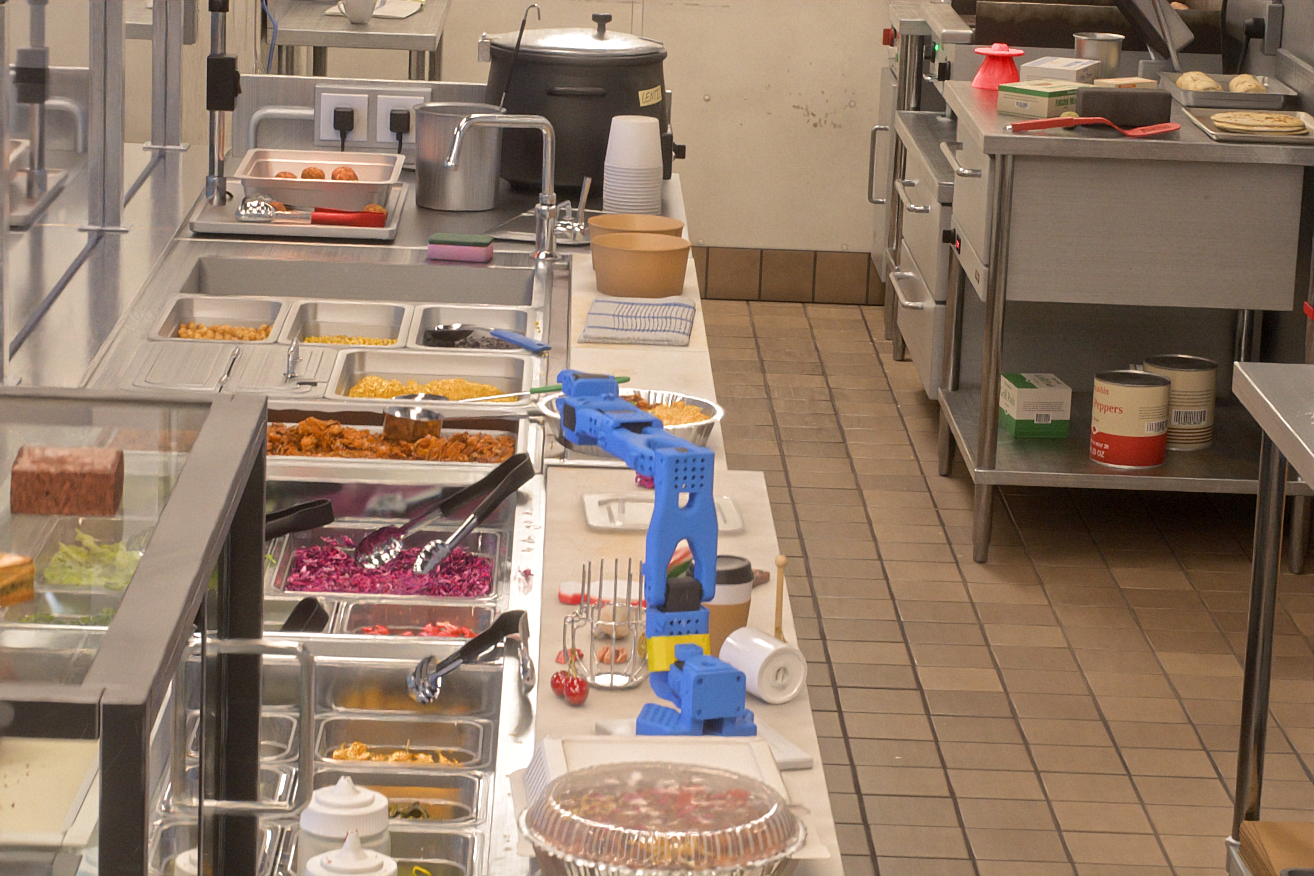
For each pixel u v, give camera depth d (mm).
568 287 5730
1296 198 7760
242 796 2510
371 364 5132
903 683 6951
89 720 1792
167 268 5690
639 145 6324
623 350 5211
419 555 4255
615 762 3082
